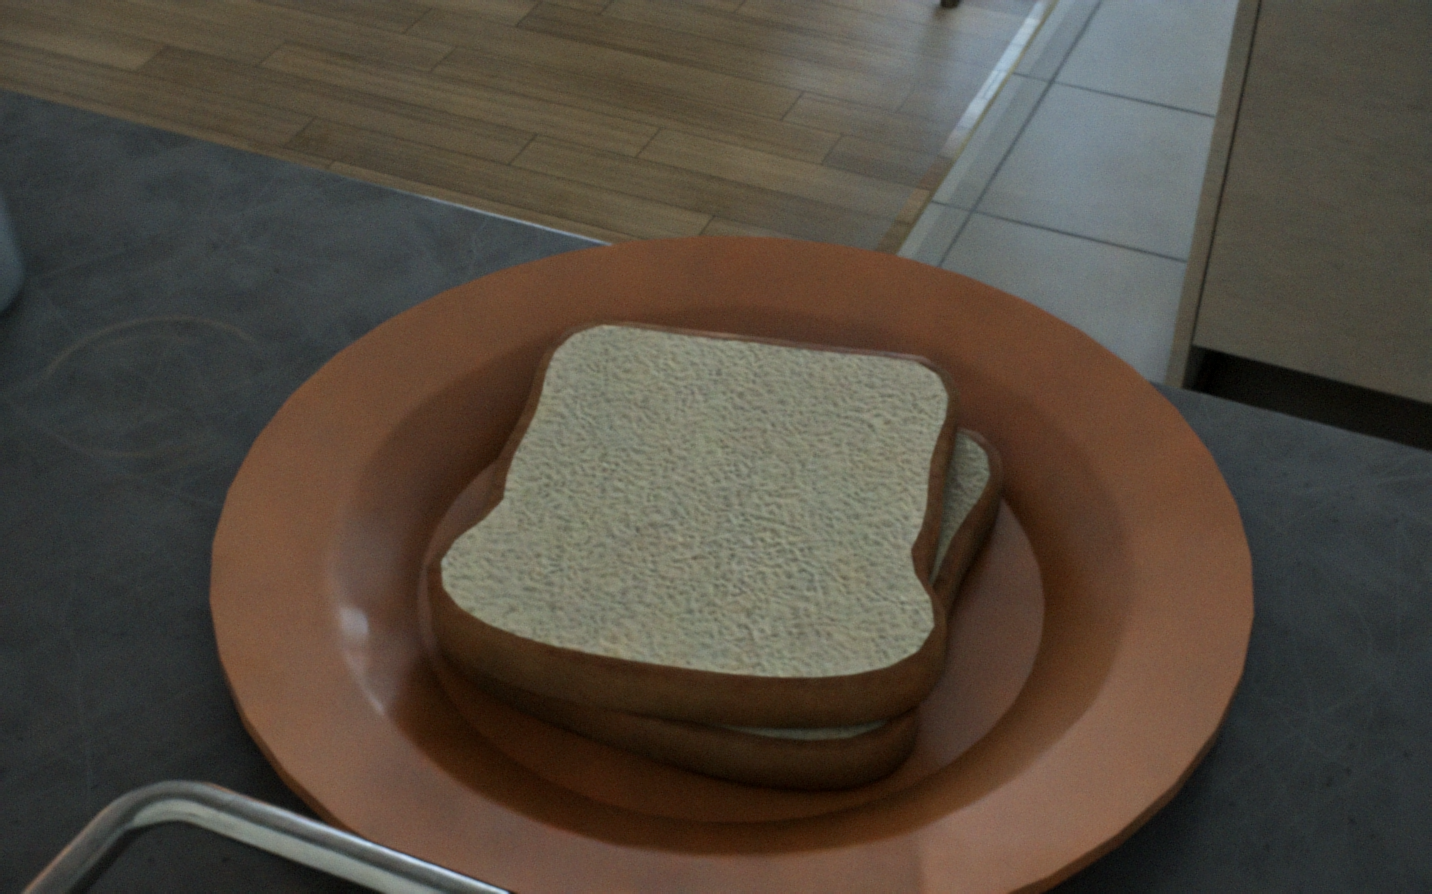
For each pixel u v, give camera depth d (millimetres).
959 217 2213
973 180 2269
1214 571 456
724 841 408
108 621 469
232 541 458
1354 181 1689
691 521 451
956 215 2216
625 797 426
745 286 540
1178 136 2344
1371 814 431
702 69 2445
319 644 440
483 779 417
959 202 2235
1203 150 2322
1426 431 1948
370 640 448
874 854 399
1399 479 513
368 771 411
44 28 2500
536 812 409
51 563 484
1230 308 1811
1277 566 488
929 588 436
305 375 539
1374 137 1659
